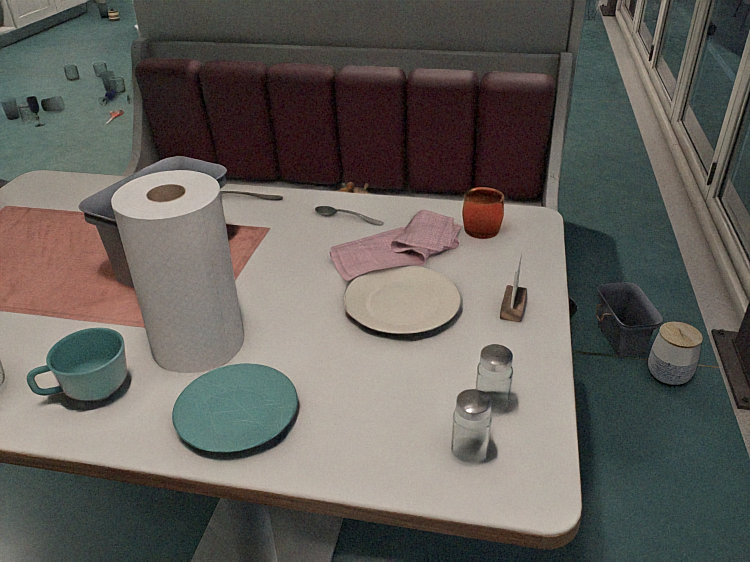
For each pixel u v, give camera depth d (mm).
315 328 940
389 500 697
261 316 965
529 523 671
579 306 2204
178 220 743
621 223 2654
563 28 1711
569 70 1662
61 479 1653
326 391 834
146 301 813
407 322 937
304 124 1812
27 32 5296
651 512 1541
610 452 1691
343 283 1031
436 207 1231
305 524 1519
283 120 1817
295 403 794
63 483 1643
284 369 870
